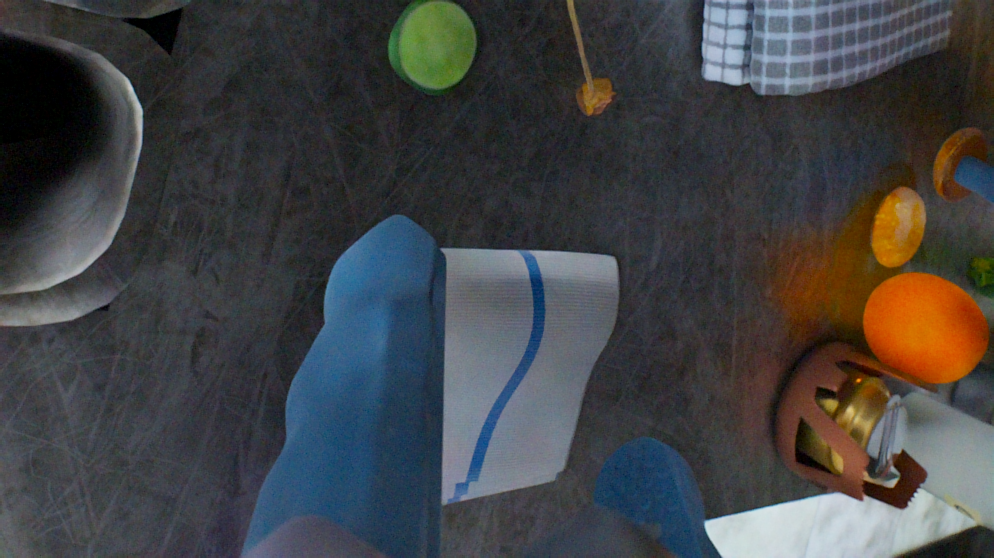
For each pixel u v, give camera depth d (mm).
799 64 360
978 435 567
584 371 384
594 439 414
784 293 496
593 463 417
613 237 396
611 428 421
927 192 586
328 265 305
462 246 342
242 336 290
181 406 281
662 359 436
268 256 290
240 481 299
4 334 244
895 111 538
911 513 2704
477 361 333
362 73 299
